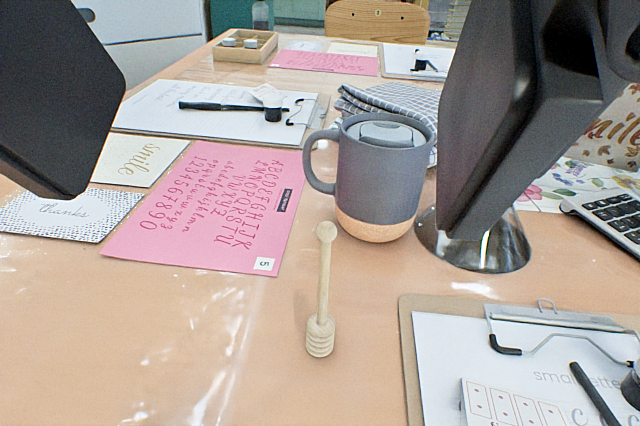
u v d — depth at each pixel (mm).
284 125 611
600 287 361
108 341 286
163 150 528
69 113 73
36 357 272
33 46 64
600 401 255
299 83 806
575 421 250
